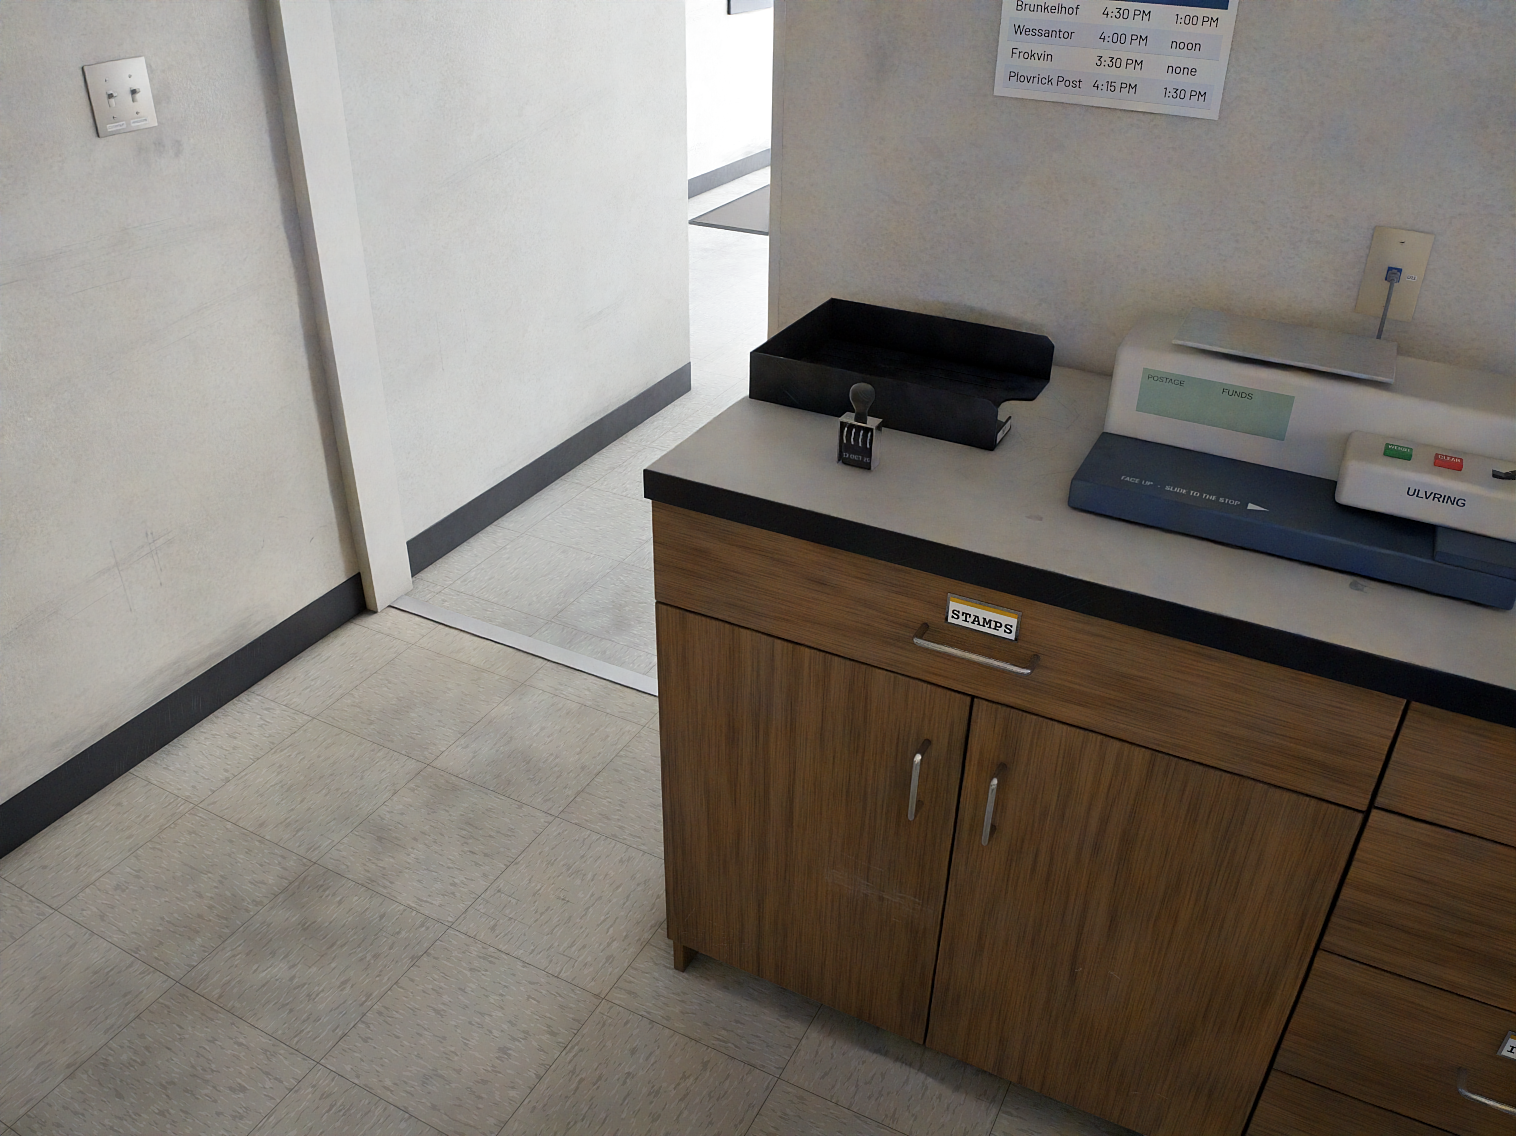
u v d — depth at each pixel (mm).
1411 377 1314
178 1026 1782
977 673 1344
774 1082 1726
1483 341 1474
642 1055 1763
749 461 1442
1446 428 1257
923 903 1547
